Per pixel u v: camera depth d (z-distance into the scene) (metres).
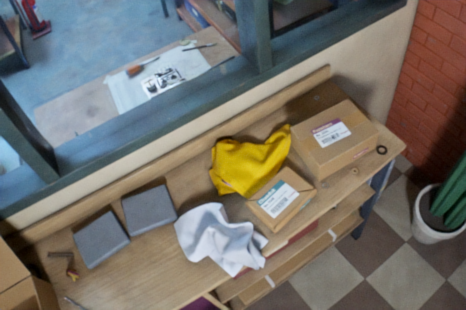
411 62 1.675
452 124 1.606
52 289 0.703
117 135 0.888
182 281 0.771
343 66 1.368
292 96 1.222
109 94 1.330
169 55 1.505
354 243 1.666
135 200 0.919
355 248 1.645
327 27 1.234
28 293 0.670
